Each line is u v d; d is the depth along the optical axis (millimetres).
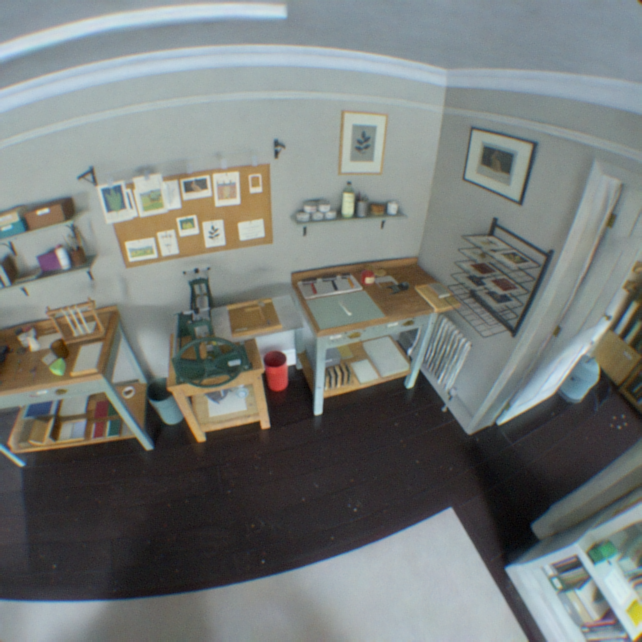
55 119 1087
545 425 2158
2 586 963
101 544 1376
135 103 1216
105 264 1678
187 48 1076
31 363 1432
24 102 949
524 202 1380
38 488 1558
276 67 1338
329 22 829
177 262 1858
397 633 1115
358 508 1738
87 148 1251
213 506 1704
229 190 1688
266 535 1583
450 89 1612
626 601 630
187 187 1590
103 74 1039
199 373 1712
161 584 1264
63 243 1489
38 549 1230
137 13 545
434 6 575
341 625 1166
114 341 1766
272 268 2125
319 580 1372
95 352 1520
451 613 1170
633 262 1484
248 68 1300
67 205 1311
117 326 1865
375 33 931
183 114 1345
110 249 1637
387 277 2272
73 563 1233
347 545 1542
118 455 1903
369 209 2078
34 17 375
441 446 2087
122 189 1292
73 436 1758
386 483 1874
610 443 1920
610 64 558
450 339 2122
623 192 1017
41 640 812
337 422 2275
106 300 1818
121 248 1646
